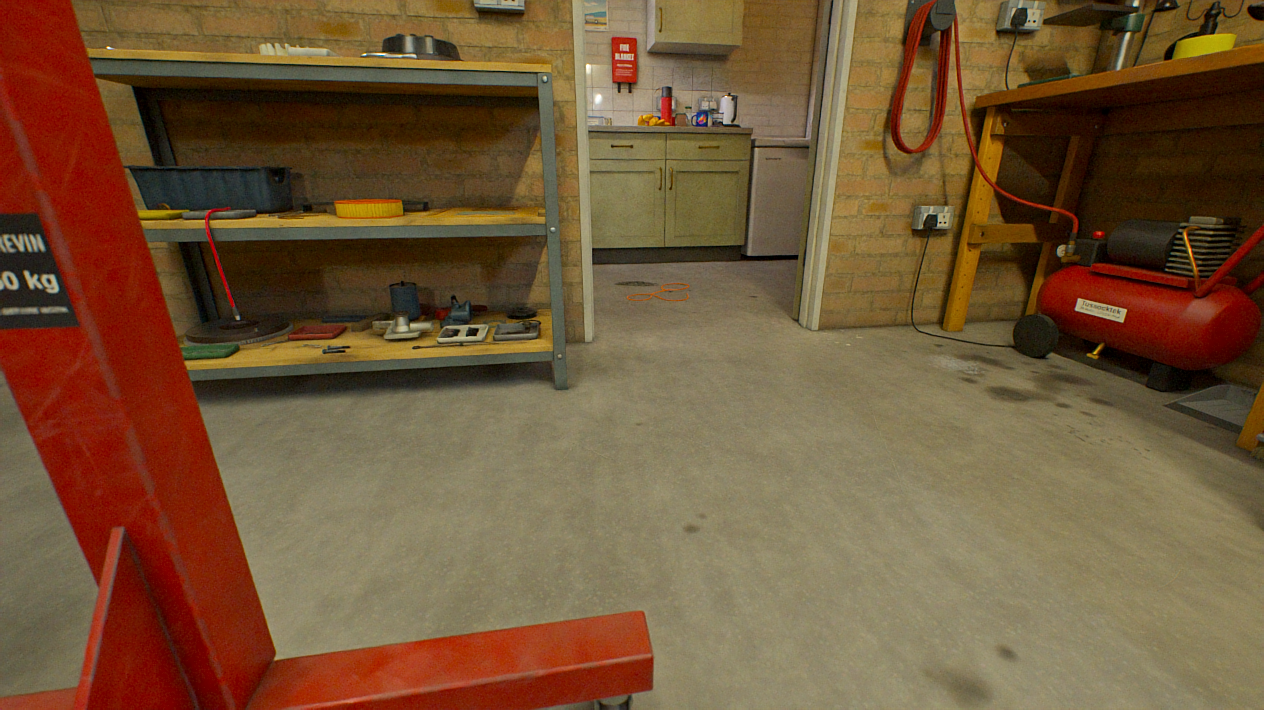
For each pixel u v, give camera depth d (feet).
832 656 2.220
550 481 3.484
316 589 2.575
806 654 2.229
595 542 2.906
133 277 1.171
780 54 12.747
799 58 12.850
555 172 4.313
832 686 2.089
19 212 0.975
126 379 1.137
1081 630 2.348
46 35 0.997
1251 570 2.706
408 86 4.703
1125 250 5.110
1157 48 5.653
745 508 3.204
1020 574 2.677
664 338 6.535
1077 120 6.043
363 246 5.605
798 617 2.415
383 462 3.712
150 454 1.192
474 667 1.616
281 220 4.104
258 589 2.574
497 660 1.639
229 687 1.418
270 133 5.116
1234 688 2.083
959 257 6.551
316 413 4.472
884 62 5.891
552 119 4.177
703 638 2.305
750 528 3.023
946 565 2.738
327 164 5.288
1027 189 6.721
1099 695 2.055
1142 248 4.955
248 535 2.959
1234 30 5.015
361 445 3.944
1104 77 4.663
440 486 3.427
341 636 2.313
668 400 4.738
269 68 3.765
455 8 5.033
